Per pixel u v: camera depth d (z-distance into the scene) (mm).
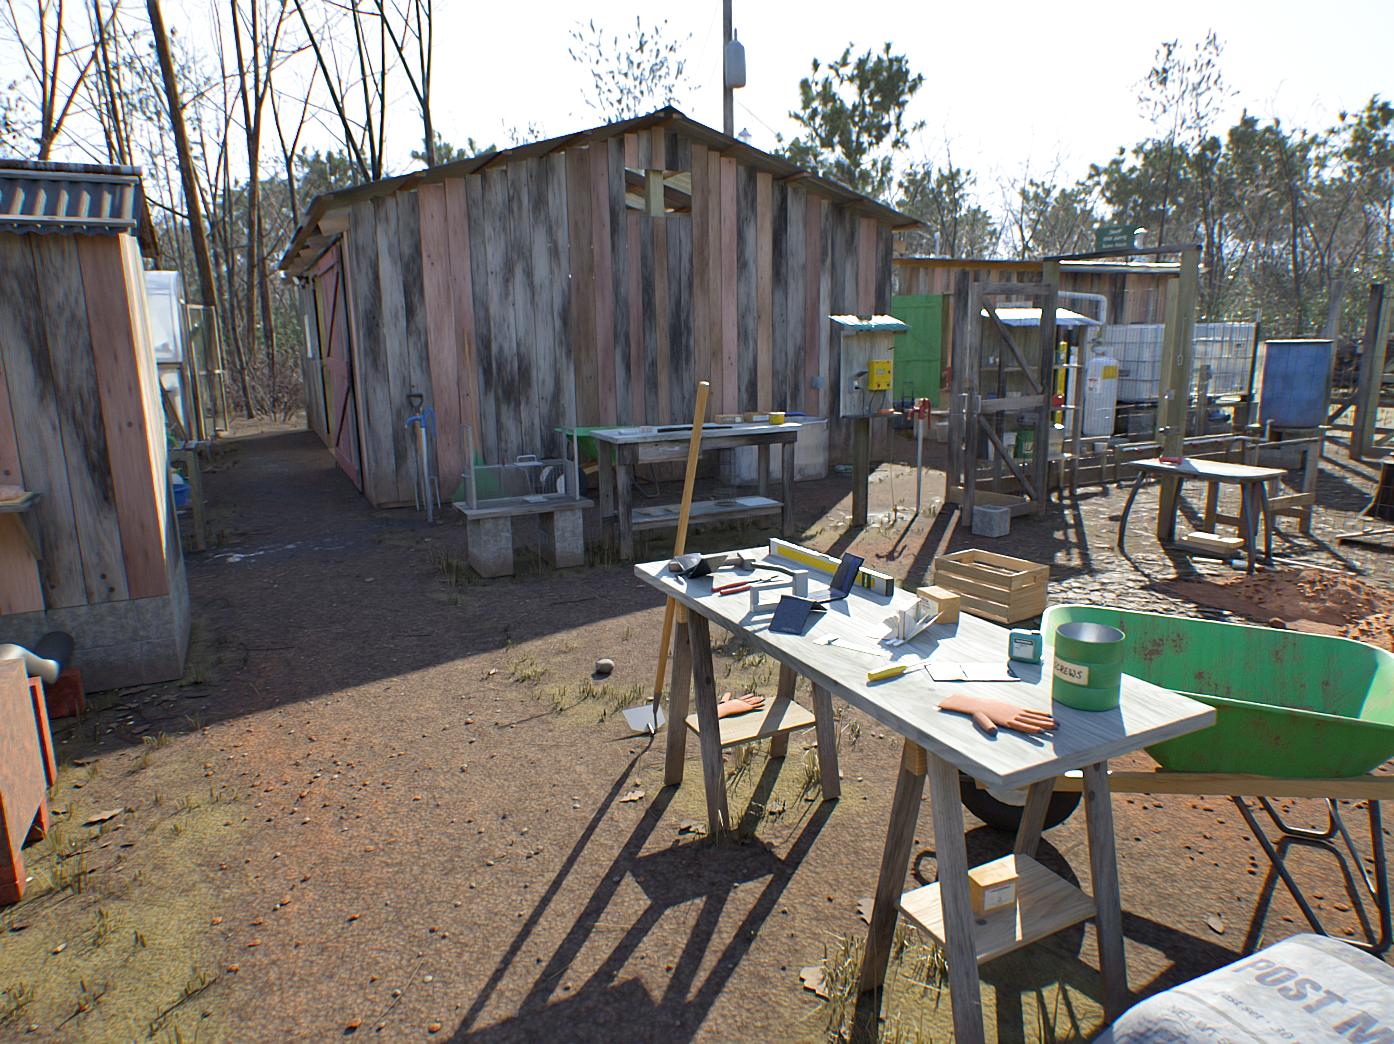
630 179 10052
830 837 2734
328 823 2860
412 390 7987
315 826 2848
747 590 2660
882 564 5882
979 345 6458
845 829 2776
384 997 2103
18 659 2758
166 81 18240
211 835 2799
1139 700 1837
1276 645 2647
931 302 14412
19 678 2696
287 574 5874
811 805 2920
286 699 3841
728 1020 2014
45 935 2340
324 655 4367
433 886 2521
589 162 8356
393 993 2114
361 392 8083
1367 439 9930
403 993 2113
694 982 2132
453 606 5126
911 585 5394
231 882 2555
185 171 18756
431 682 4010
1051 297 6836
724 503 6662
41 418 3690
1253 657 2661
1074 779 2507
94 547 3851
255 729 3551
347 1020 2040
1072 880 2503
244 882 2554
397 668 4182
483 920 2371
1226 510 7406
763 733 2854
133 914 2421
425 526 7304
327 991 2131
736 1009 2046
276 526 7379
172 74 18265
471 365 8181
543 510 5774
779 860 2618
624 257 8655
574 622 4805
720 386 9364
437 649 4424
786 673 3114
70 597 3844
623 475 6013
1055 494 8228
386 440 7961
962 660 2074
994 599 5045
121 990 2138
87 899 2456
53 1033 2008
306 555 6381
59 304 3651
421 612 5020
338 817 2891
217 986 2146
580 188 8349
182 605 4538
